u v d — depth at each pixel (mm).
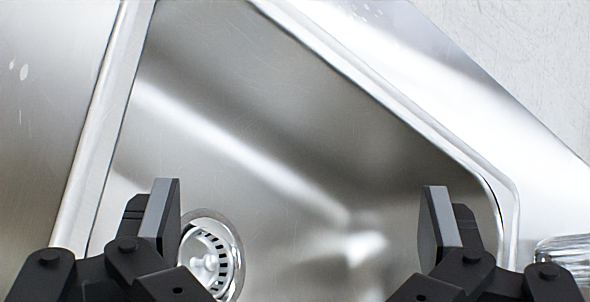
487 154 1154
